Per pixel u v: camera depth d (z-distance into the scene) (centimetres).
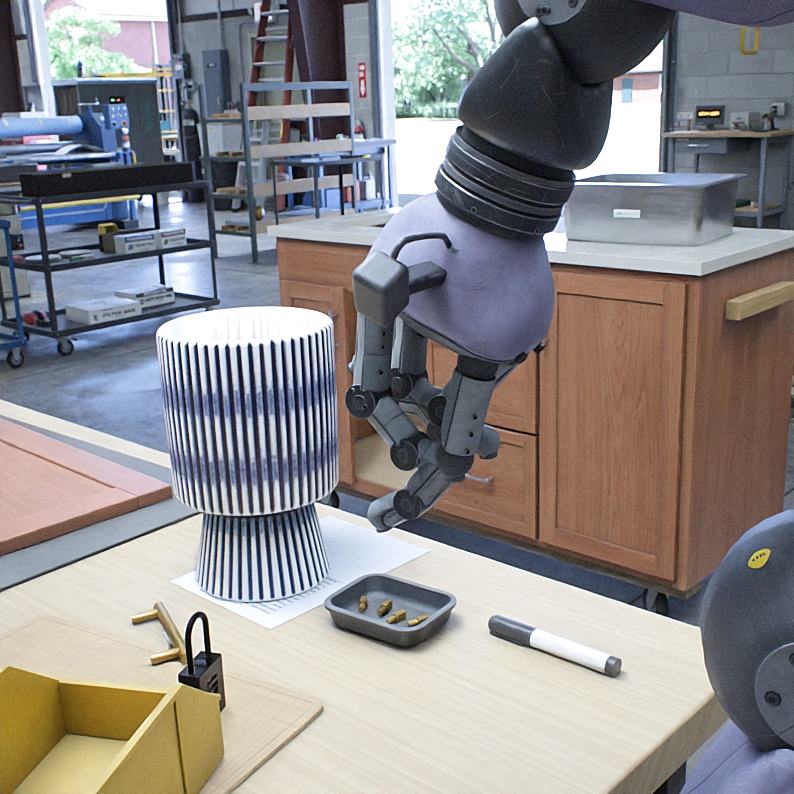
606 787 79.2
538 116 42.7
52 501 134.4
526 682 93.3
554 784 79.6
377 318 43.5
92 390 532.4
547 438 280.9
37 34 1723.6
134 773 69.3
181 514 132.6
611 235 275.1
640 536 268.9
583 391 270.6
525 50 41.9
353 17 1251.8
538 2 41.4
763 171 904.6
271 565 109.2
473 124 44.5
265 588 109.2
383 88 1253.0
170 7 1465.7
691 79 990.7
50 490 138.2
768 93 946.1
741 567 44.3
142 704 83.6
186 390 102.9
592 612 105.3
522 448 288.3
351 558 119.2
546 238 287.9
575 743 84.5
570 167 44.9
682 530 261.9
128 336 652.4
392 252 42.6
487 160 44.9
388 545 122.3
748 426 277.6
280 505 105.6
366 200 1177.9
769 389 283.9
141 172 623.8
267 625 104.8
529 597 108.8
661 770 85.3
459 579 113.4
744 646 42.7
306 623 105.1
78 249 662.7
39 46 1729.3
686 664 95.4
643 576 272.8
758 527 46.6
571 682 93.1
